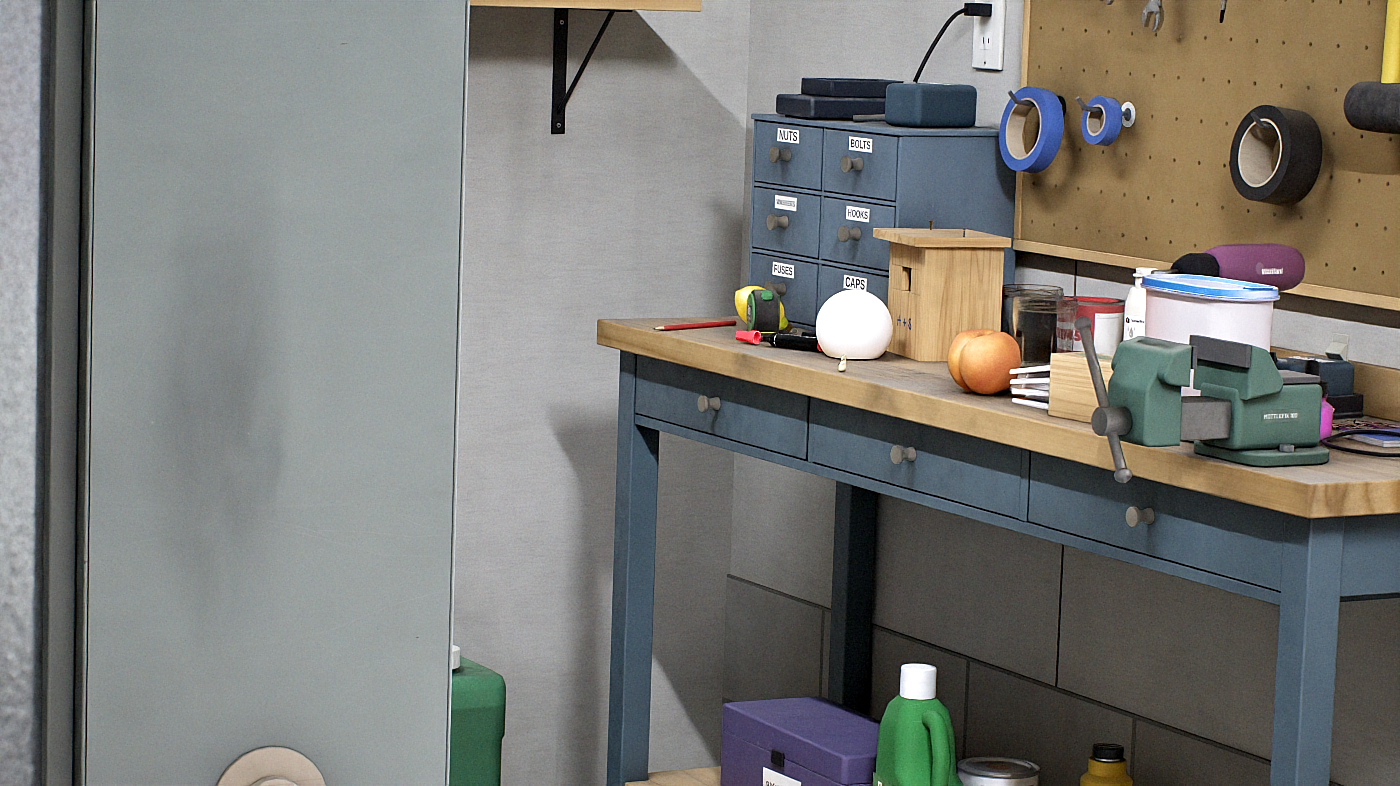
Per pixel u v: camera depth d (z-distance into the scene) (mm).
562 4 5037
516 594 5408
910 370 4483
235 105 986
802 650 5377
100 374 980
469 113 5275
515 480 5384
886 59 5130
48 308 983
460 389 5322
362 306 1009
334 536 1014
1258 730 4398
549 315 5378
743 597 5534
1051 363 4065
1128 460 3868
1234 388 3713
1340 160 4191
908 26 5075
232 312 993
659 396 4887
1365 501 3629
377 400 1014
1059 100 4702
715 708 5599
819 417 4506
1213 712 4479
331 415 1009
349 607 1018
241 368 996
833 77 5263
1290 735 3669
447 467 1025
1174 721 4553
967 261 4589
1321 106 4219
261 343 998
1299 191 4200
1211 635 4479
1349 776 4244
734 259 5518
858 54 5198
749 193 5496
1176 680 4547
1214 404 3705
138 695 995
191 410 992
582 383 5418
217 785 1007
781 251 4991
